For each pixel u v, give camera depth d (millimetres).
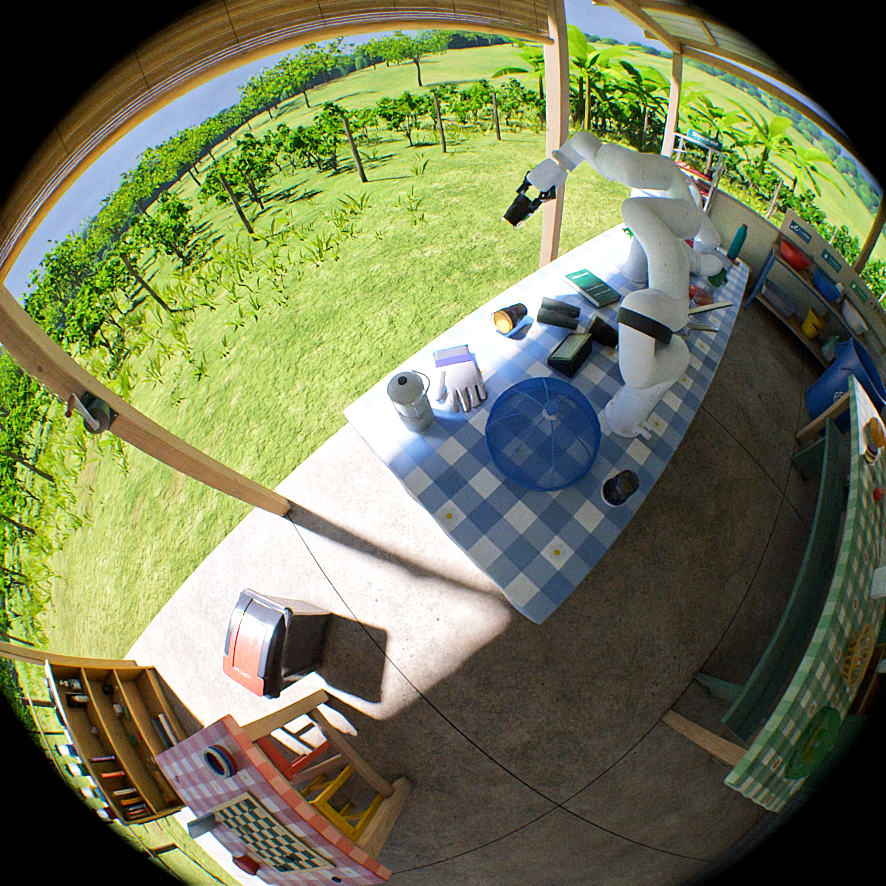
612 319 927
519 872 445
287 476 1690
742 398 1491
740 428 1411
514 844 605
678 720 745
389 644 1245
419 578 1367
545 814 705
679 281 388
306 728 1053
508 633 1208
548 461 750
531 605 613
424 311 2156
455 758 950
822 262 864
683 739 748
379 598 1346
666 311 414
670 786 598
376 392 909
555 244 1612
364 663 1211
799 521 1061
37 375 264
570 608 1213
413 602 1322
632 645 1077
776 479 1221
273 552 1500
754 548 1105
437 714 1070
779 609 893
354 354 2063
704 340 849
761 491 1223
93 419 464
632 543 1286
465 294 2187
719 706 772
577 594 1235
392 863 548
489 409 833
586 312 951
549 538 671
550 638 1169
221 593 1418
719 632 978
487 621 1245
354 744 1012
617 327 909
